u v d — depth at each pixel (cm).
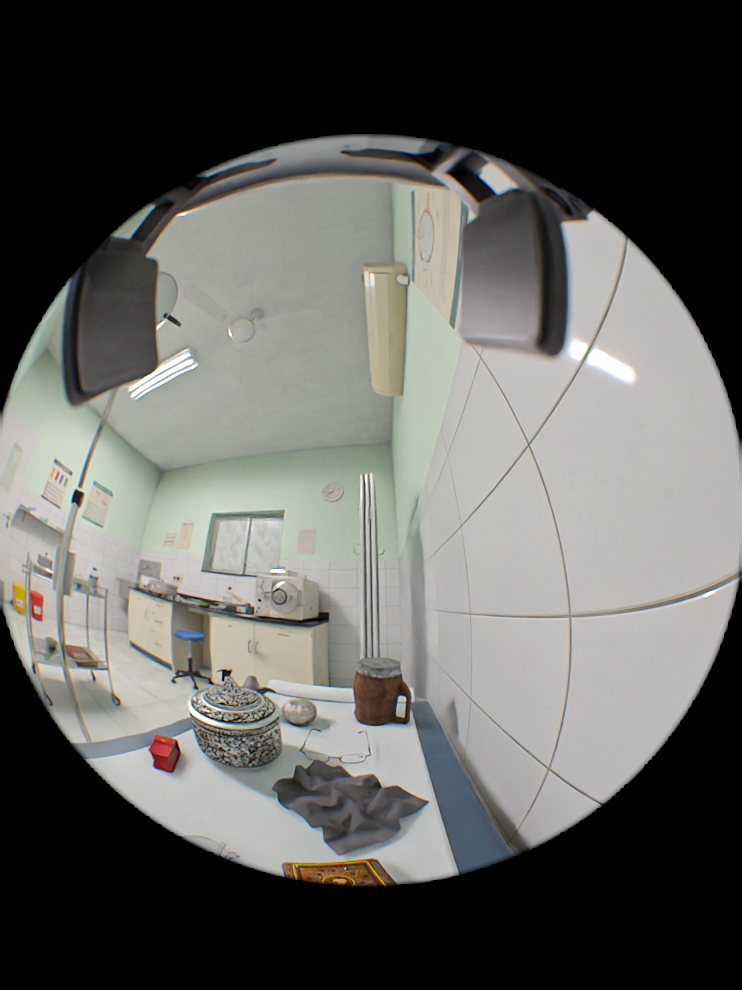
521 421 23.6
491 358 27.2
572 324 10.1
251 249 72.1
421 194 17.1
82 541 143.0
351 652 206.0
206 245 53.0
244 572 260.2
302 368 189.3
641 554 7.8
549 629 17.8
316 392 219.2
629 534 9.2
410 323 83.2
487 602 35.0
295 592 175.8
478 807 8.5
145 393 166.5
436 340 52.5
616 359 7.2
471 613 41.9
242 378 189.2
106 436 182.3
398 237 60.8
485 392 31.9
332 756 26.6
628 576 8.8
